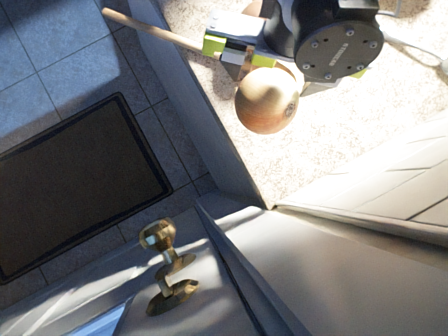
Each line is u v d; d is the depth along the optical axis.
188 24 0.558
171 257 0.511
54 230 1.434
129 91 1.478
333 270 0.200
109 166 1.450
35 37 1.491
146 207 1.440
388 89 0.553
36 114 1.471
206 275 0.400
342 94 0.552
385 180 0.348
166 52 0.877
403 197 0.279
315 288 0.191
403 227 0.226
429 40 0.558
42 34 1.492
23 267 1.424
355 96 0.552
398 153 0.428
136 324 0.362
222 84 0.553
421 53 0.556
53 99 1.475
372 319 0.141
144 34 1.131
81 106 1.474
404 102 0.551
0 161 1.450
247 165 0.546
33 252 1.428
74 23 1.495
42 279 1.431
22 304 1.221
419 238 0.213
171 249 0.515
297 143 0.547
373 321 0.140
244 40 0.369
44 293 1.194
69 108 1.473
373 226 0.263
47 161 1.450
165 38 0.547
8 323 0.944
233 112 0.550
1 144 1.463
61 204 1.440
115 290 0.594
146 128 1.469
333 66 0.268
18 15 1.496
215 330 0.255
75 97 1.476
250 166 0.545
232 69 0.428
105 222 1.436
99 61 1.485
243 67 0.540
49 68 1.483
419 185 0.286
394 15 0.331
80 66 1.484
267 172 0.544
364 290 0.164
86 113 1.462
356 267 0.189
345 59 0.261
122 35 1.492
